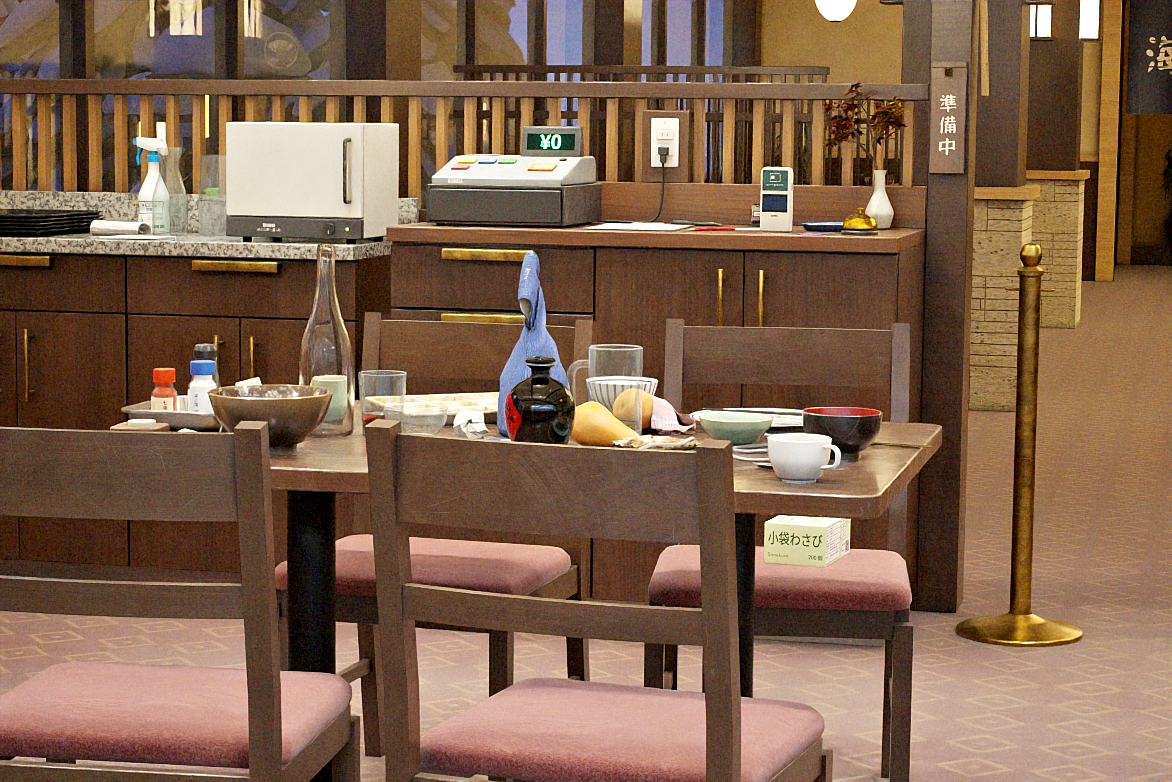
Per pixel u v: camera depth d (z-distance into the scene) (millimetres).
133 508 2832
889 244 5376
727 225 5931
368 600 4045
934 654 5505
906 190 5880
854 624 3975
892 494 3259
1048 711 4975
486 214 5688
